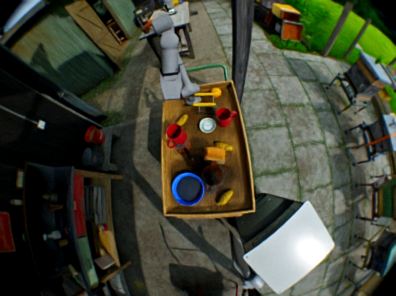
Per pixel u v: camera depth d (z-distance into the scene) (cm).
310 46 157.8
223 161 58.7
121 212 156.2
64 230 74.0
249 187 62.4
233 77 111.5
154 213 147.2
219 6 273.3
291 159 130.4
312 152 125.2
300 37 161.0
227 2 281.1
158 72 211.3
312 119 134.4
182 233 134.3
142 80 215.1
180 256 126.1
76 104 146.0
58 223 73.0
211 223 131.6
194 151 74.2
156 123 179.9
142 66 230.1
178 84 44.1
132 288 117.6
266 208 83.6
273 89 157.8
